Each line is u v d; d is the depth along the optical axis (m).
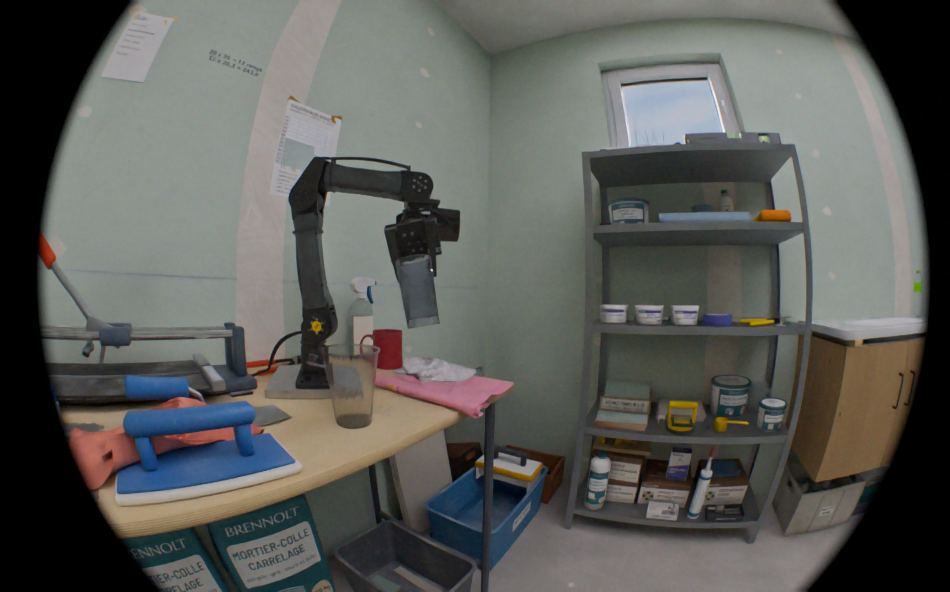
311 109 0.809
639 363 1.316
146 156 0.400
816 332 0.746
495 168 1.741
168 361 0.448
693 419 0.920
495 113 1.755
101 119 0.255
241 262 0.663
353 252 0.994
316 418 0.441
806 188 0.894
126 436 0.143
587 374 1.067
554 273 1.549
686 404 0.938
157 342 0.451
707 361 1.152
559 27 1.470
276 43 0.652
